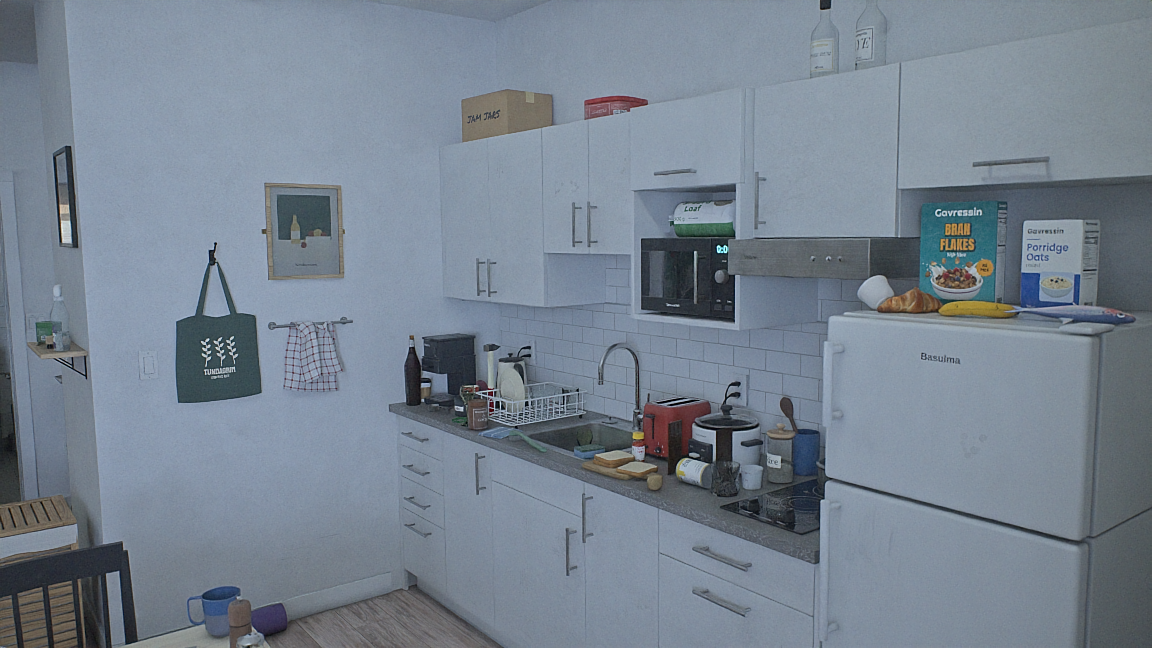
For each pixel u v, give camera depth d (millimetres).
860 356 1967
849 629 2047
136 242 3338
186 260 3453
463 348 3984
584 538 2868
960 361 1777
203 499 3564
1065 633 1649
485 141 3759
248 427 3653
